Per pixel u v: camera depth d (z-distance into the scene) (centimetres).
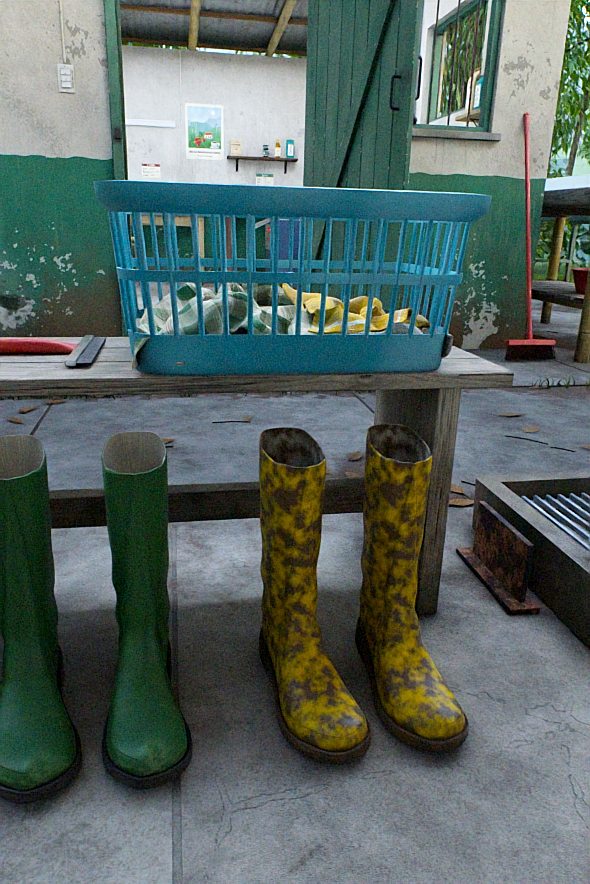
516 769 84.0
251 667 101.9
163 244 747.8
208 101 709.5
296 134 736.1
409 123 244.4
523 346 342.3
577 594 110.8
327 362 98.3
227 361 95.5
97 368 97.9
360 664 103.3
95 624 111.6
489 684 99.6
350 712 85.8
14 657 85.6
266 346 95.6
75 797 78.1
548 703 95.9
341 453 199.1
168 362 94.1
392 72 249.4
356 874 69.8
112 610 115.8
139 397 255.9
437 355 102.2
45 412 233.3
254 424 225.5
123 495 84.0
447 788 80.9
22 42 291.7
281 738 88.0
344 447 204.6
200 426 221.6
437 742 84.3
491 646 108.7
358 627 106.5
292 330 101.3
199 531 146.3
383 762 84.5
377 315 112.4
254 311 99.6
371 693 97.0
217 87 706.8
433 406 106.0
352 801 78.6
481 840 74.1
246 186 85.0
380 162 263.3
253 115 722.0
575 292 382.7
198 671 100.7
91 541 140.4
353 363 99.1
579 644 109.9
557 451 206.5
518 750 87.1
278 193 86.0
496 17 327.4
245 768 83.0
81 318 333.7
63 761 78.5
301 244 90.4
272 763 83.9
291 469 86.9
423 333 105.6
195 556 135.3
